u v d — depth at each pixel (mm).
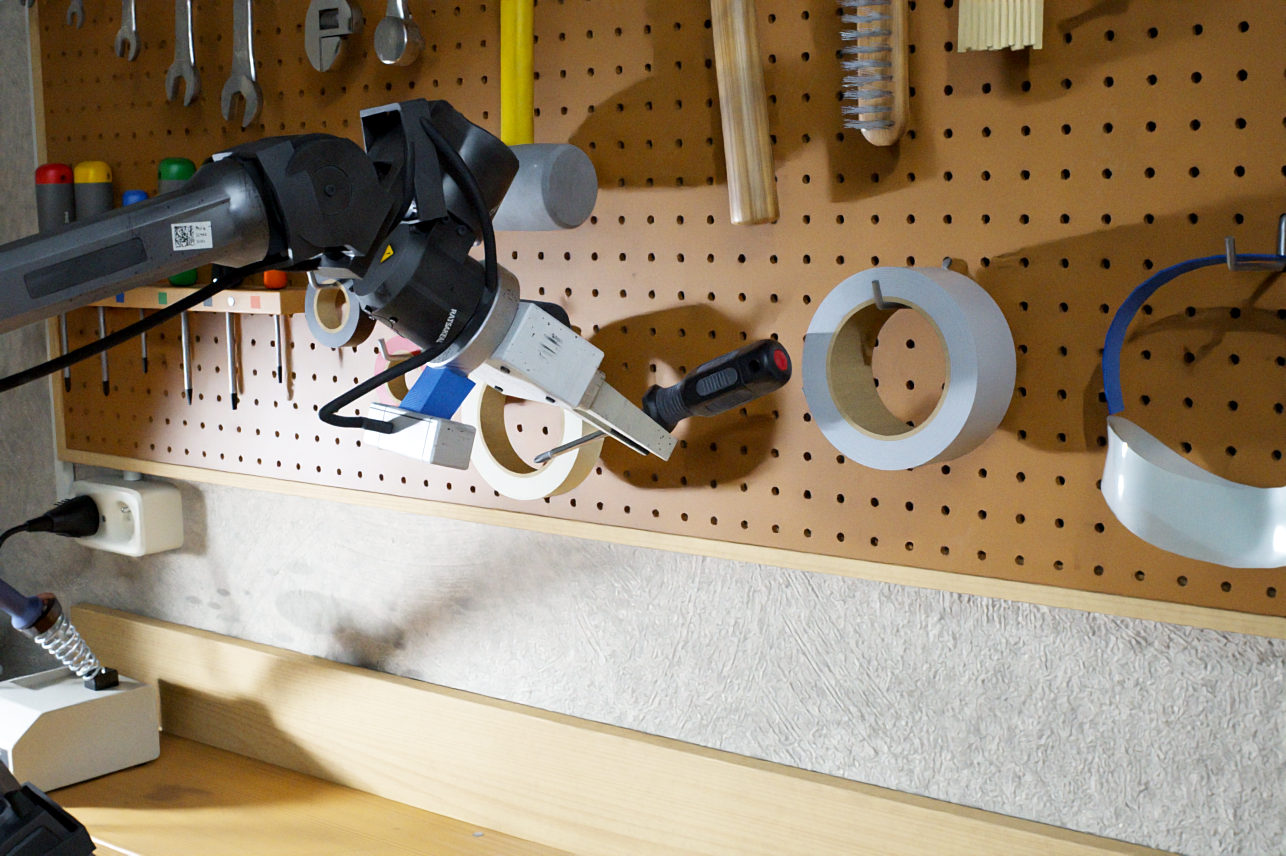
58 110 1561
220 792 1419
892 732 1114
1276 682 952
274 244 887
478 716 1318
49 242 812
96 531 1573
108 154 1522
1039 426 996
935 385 1035
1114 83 942
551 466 1162
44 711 1408
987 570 1029
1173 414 945
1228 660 968
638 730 1250
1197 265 880
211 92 1423
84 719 1435
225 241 862
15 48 1635
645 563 1227
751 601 1172
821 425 1002
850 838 1116
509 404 1256
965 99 999
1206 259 865
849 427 990
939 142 1013
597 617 1261
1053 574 1002
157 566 1595
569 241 1201
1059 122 965
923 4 1009
